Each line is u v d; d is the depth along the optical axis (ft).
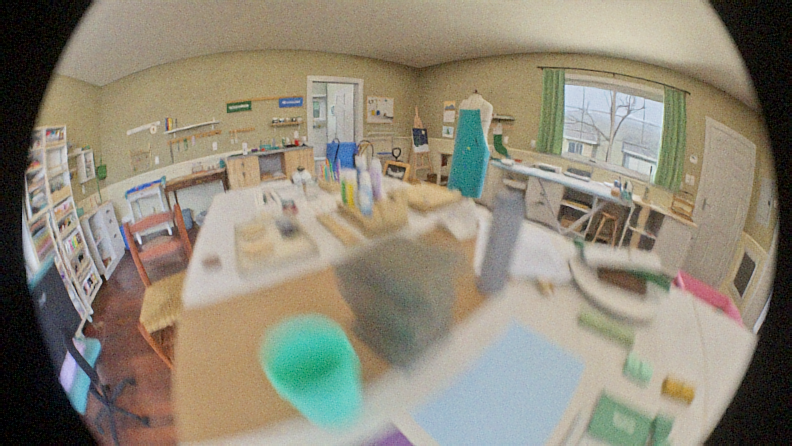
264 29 5.993
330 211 2.358
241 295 1.069
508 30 6.470
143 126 5.316
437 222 2.003
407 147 16.114
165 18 2.219
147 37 2.392
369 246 0.760
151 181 6.201
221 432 0.366
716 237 2.615
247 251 1.457
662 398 0.278
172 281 2.654
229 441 0.348
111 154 4.275
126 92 3.853
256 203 2.586
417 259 0.680
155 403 1.304
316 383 0.667
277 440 0.424
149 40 2.627
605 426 0.325
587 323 0.849
